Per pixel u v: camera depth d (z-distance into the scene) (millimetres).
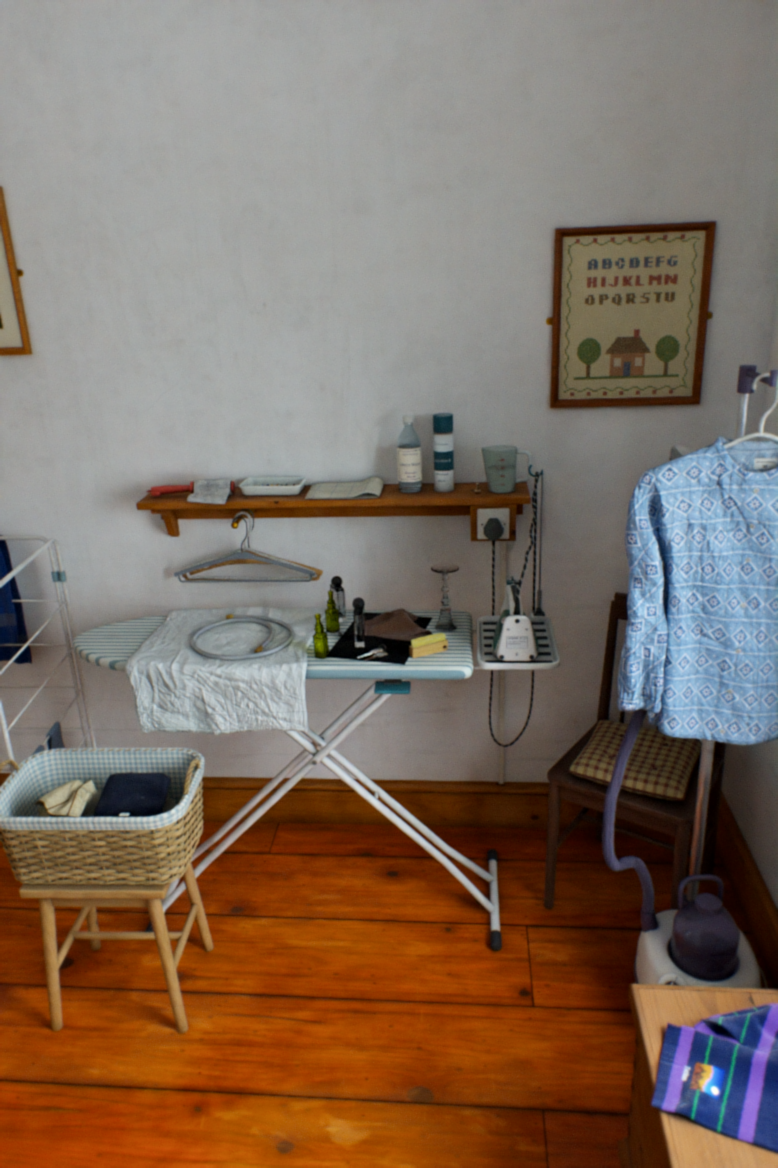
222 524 2603
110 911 2581
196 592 2692
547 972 2293
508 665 2110
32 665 2841
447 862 2474
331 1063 2061
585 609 2594
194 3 2121
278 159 2229
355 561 2606
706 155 2137
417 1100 1962
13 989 2313
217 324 2393
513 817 2855
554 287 2263
